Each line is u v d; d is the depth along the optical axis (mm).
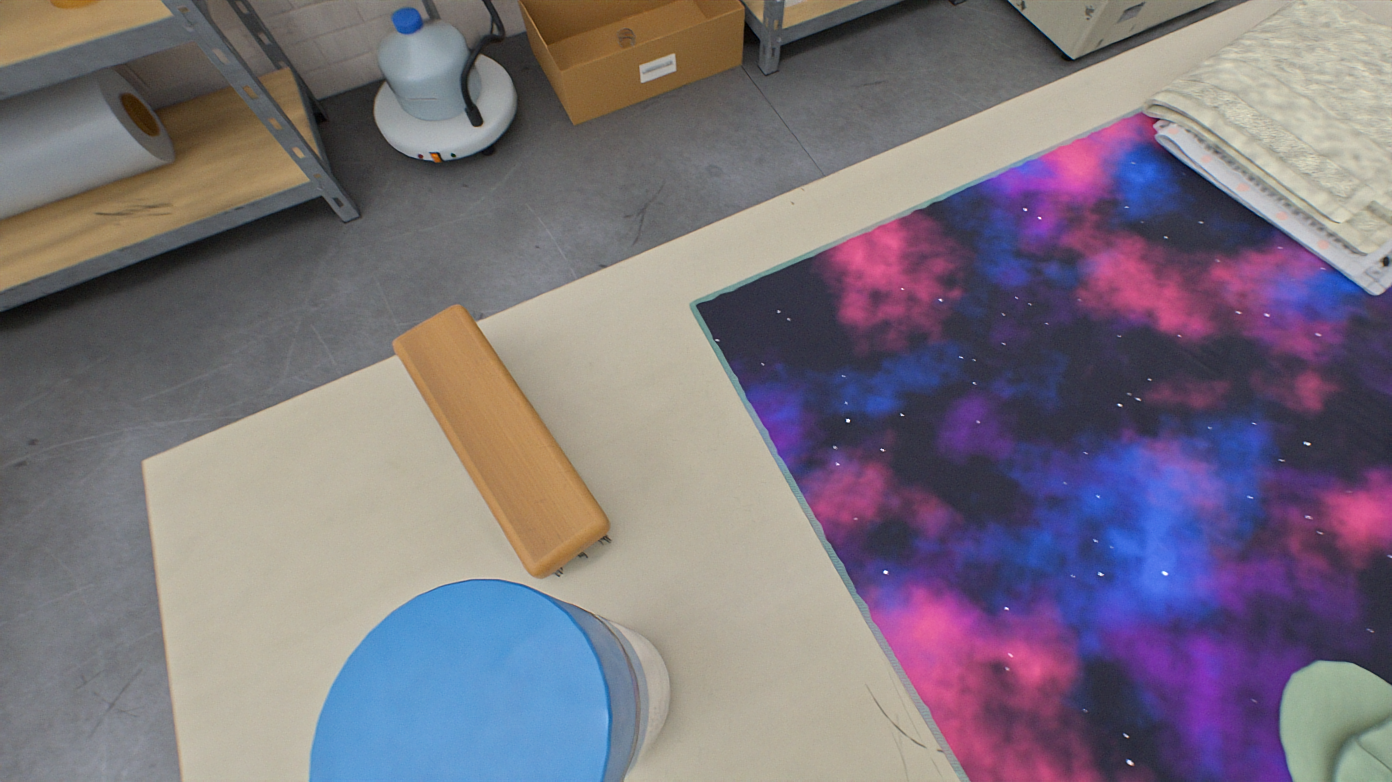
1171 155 470
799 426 383
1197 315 411
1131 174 463
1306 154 421
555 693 135
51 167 1232
